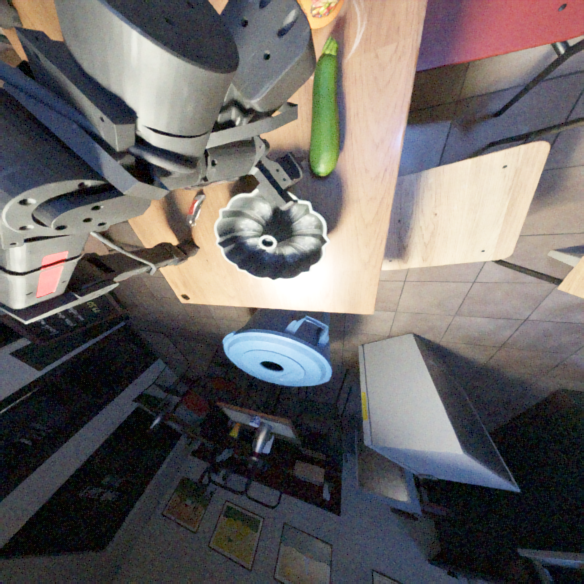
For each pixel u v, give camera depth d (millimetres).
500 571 1840
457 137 776
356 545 2976
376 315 1471
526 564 1600
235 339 982
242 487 3741
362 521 3181
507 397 1637
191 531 3303
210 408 3104
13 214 89
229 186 466
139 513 3306
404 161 867
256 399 3456
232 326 2141
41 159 85
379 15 261
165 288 2037
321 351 887
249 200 435
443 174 546
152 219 599
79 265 274
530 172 497
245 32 103
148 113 88
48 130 95
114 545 2948
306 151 380
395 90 299
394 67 285
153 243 665
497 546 1886
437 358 1436
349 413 2729
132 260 371
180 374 3775
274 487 3647
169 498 3728
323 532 3128
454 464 897
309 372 946
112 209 117
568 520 1333
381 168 364
